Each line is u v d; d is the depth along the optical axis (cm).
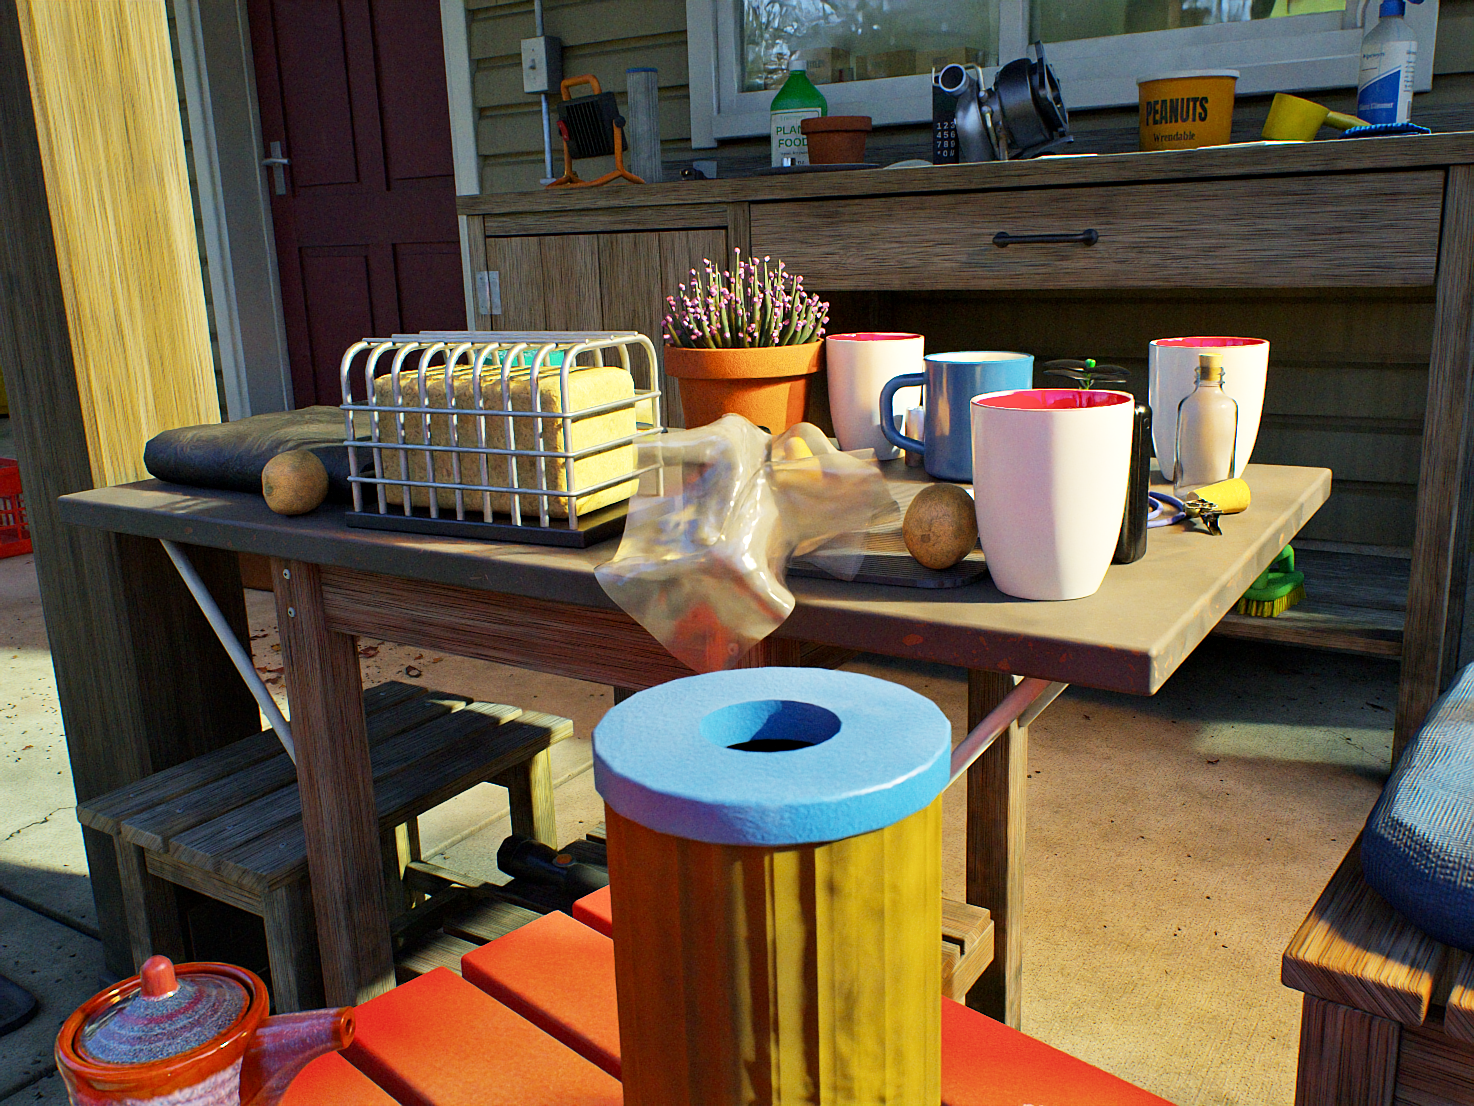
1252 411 92.4
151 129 117.2
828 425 242.7
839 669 232.3
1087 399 69.4
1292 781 179.8
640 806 20.9
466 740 129.6
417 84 339.3
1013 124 203.2
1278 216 166.5
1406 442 217.6
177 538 97.9
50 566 124.2
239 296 375.7
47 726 217.8
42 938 149.9
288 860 104.1
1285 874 154.5
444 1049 54.3
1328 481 97.9
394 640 93.2
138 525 100.4
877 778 20.7
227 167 368.0
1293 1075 118.3
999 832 114.1
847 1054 21.5
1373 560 212.8
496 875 161.0
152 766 124.1
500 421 83.6
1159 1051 122.4
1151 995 131.3
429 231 348.4
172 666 124.8
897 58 848.2
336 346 379.2
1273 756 188.3
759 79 287.3
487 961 60.8
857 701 24.1
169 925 120.4
